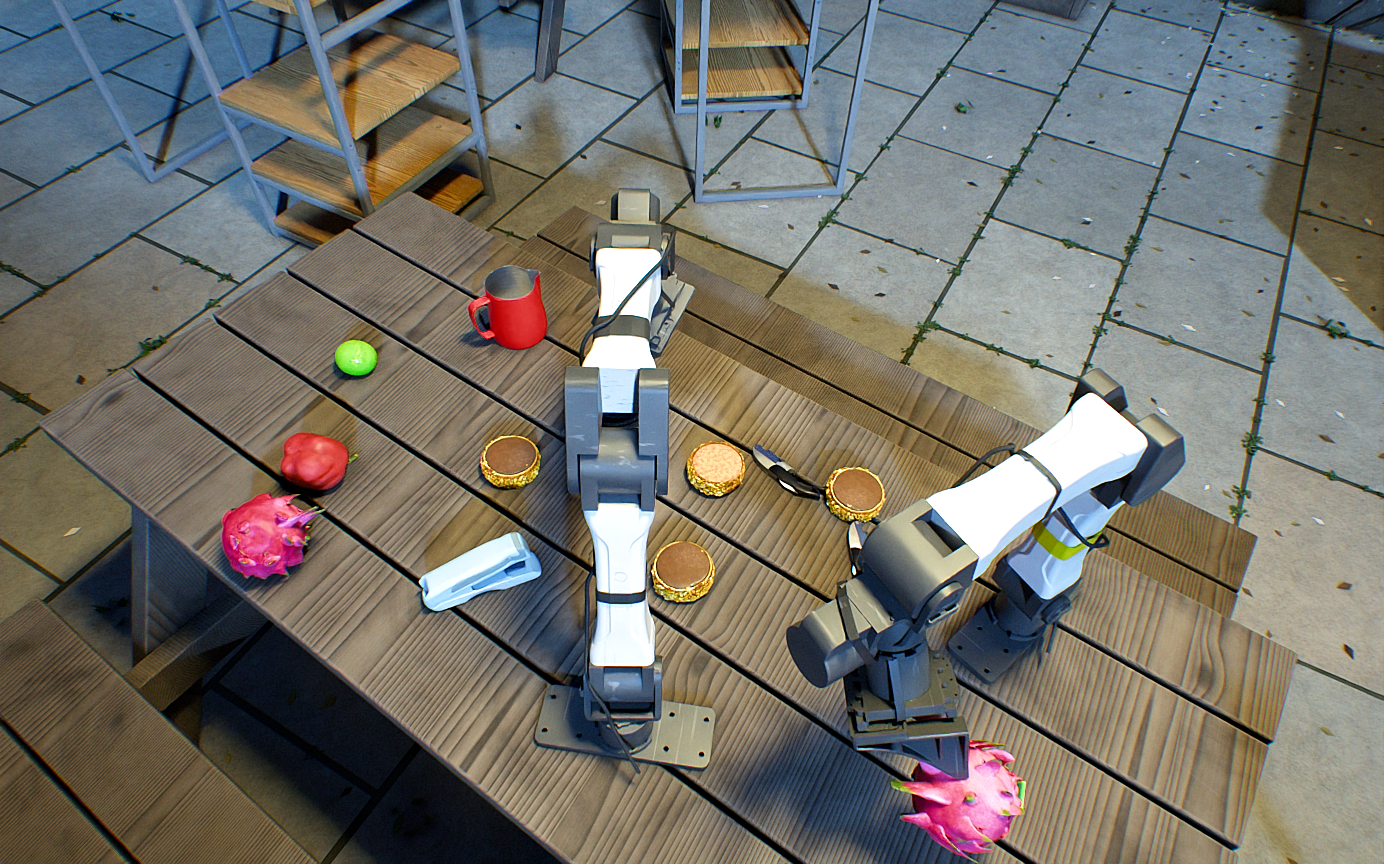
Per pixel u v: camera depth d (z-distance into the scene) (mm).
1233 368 2448
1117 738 1008
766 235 2759
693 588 1082
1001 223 2839
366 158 2519
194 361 1336
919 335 2488
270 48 3398
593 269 922
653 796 950
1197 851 932
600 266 856
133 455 1219
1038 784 972
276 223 2627
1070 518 854
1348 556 2059
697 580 1087
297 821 1610
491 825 1617
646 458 764
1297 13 3870
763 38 3057
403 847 1588
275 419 1268
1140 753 998
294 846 1170
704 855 914
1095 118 3272
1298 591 1994
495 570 1064
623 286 830
